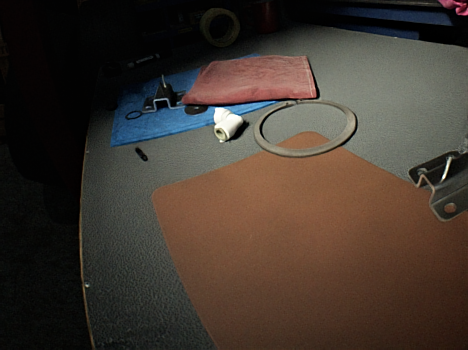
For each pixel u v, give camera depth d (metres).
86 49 0.952
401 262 0.090
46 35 0.505
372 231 0.130
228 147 0.294
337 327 0.054
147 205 0.196
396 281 0.076
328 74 0.455
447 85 0.301
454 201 0.118
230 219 0.176
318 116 0.329
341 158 0.233
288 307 0.080
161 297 0.090
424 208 0.130
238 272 0.117
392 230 0.123
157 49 2.959
